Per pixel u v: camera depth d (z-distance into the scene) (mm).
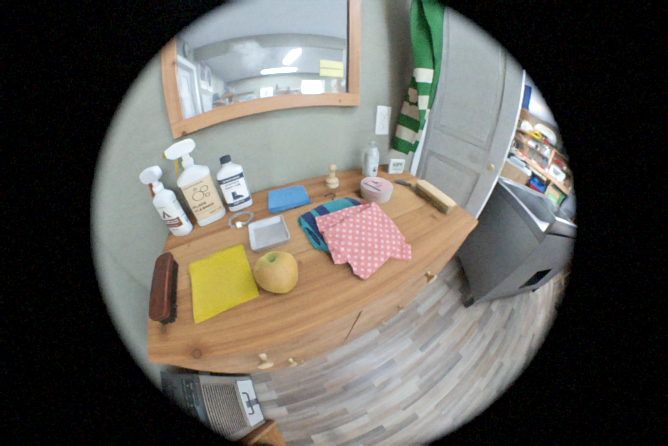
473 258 925
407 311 964
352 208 374
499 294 716
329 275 279
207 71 212
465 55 294
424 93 377
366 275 270
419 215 405
